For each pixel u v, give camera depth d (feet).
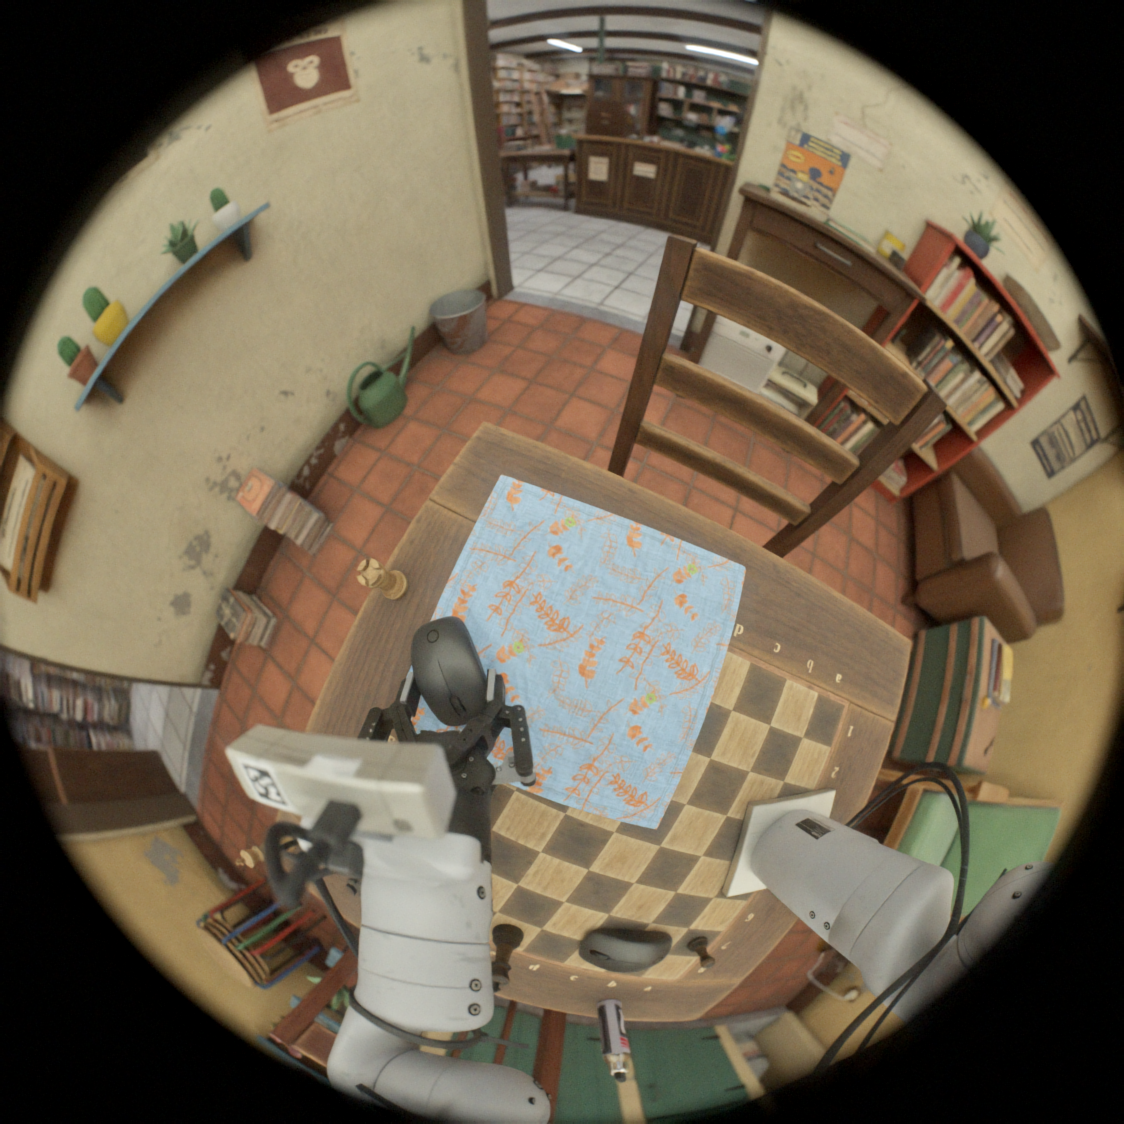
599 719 0.900
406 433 4.187
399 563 1.051
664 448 1.681
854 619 0.975
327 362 3.137
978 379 1.367
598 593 1.019
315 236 1.816
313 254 1.972
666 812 0.799
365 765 0.261
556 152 5.268
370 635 0.973
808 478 3.993
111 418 0.771
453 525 1.093
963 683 1.858
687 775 0.838
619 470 1.947
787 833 0.627
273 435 2.913
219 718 2.805
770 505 1.600
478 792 0.558
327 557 3.617
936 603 2.631
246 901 1.421
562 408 4.277
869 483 1.100
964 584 2.105
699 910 0.647
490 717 0.734
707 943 0.555
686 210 5.970
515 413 4.253
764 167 1.483
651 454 4.043
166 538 1.849
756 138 1.155
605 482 1.142
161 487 1.636
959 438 2.242
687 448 1.604
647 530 1.083
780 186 1.273
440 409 4.309
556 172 11.305
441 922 0.267
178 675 2.180
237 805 2.365
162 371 1.155
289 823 0.199
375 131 1.154
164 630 1.951
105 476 0.886
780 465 4.045
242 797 2.436
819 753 0.825
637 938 0.576
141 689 2.653
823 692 0.897
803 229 1.488
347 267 2.488
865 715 0.851
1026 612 1.303
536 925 0.648
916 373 2.065
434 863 0.280
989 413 1.482
